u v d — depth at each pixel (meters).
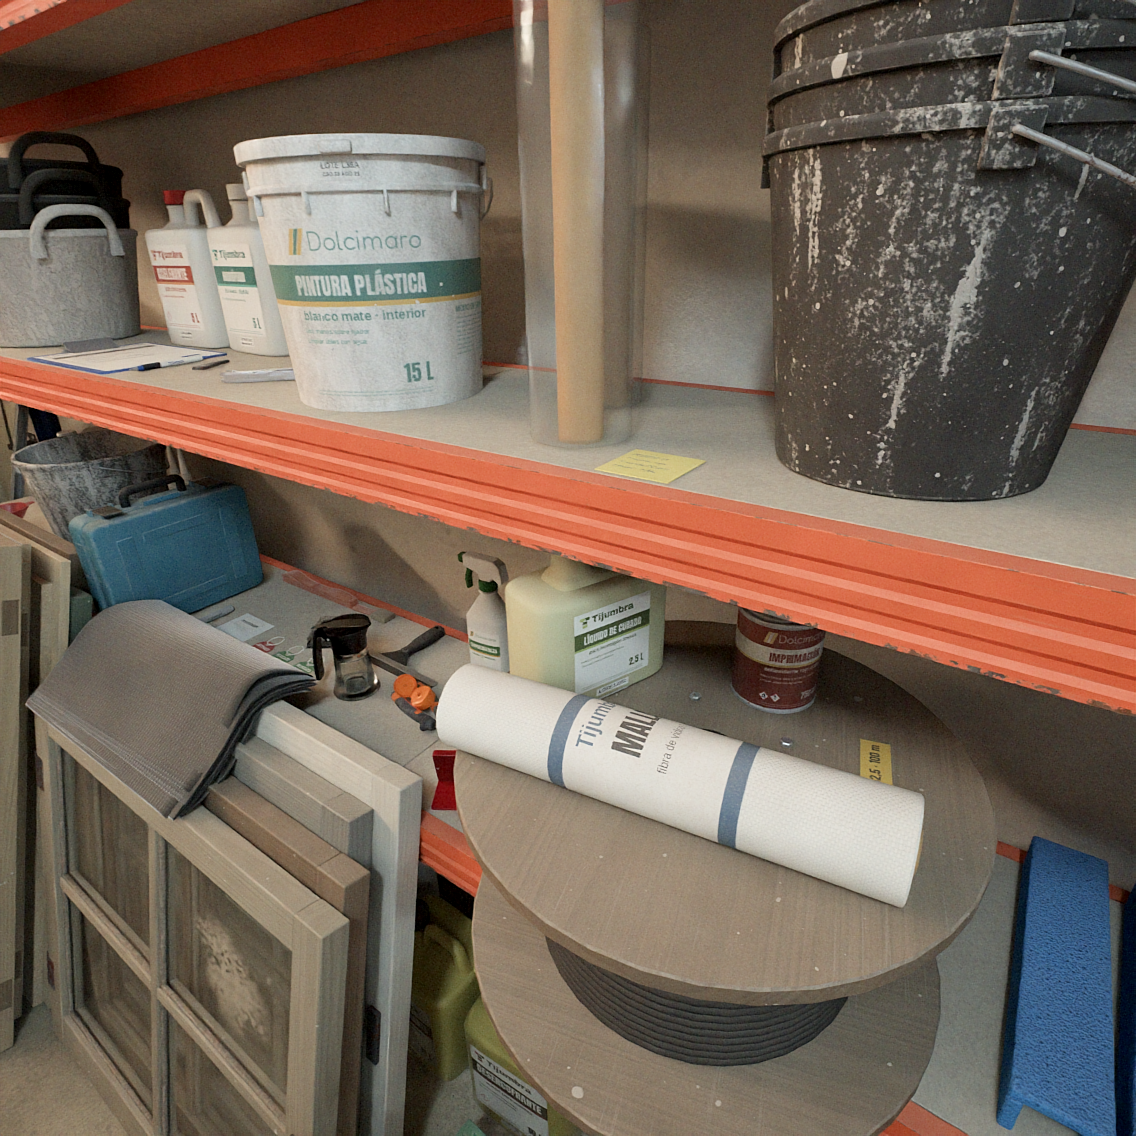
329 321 0.843
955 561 0.466
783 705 0.812
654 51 0.957
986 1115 0.682
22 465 1.731
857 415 0.552
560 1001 0.772
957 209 0.456
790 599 0.552
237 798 1.086
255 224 1.254
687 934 0.565
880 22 0.444
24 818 1.508
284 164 0.773
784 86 0.512
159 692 1.227
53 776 1.382
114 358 1.319
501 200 1.181
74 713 1.276
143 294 1.970
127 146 1.760
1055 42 0.399
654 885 0.608
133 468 1.821
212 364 1.225
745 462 0.664
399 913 1.037
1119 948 0.834
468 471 0.706
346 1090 1.033
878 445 0.552
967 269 0.470
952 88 0.431
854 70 0.455
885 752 0.753
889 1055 0.714
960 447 0.531
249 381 1.090
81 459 2.003
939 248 0.470
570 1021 0.752
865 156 0.472
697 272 1.030
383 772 1.010
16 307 1.455
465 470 0.708
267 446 0.907
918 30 0.431
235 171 1.553
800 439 0.609
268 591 1.727
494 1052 1.279
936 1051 0.735
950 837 0.648
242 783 1.125
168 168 1.693
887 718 0.805
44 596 1.436
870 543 0.495
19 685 1.387
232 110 1.489
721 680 0.880
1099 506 0.542
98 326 1.548
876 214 0.482
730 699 0.844
